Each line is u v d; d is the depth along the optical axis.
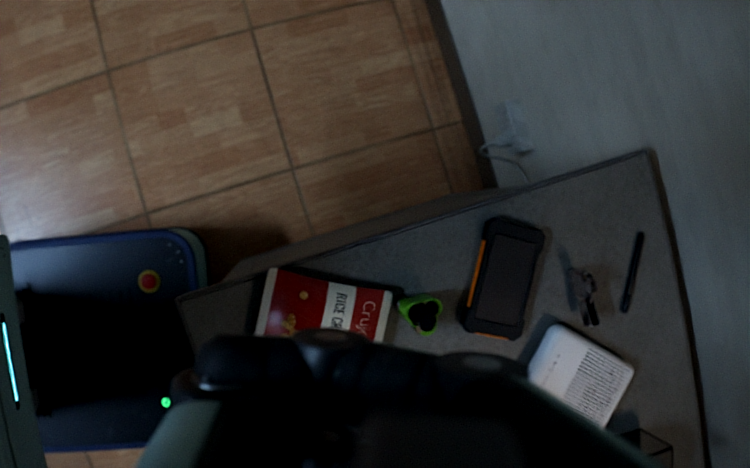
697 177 0.680
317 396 0.129
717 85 0.592
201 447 0.091
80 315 1.000
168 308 1.041
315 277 0.618
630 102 0.770
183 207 1.290
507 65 1.112
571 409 0.097
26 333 0.952
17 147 1.193
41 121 1.205
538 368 0.651
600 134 0.875
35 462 0.430
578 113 0.918
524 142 1.117
